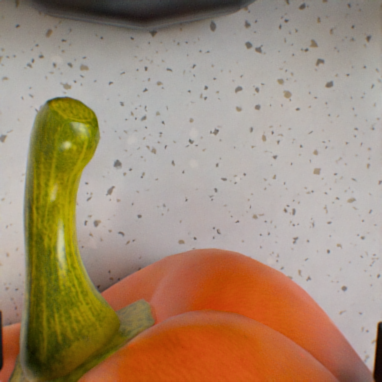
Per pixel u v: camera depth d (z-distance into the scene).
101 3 0.129
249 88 0.153
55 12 0.131
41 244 0.115
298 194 0.157
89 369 0.105
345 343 0.115
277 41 0.152
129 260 0.155
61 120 0.108
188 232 0.155
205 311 0.104
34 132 0.110
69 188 0.115
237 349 0.093
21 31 0.147
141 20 0.131
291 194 0.157
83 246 0.153
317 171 0.156
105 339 0.113
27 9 0.146
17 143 0.149
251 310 0.107
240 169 0.155
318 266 0.159
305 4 0.152
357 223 0.159
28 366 0.113
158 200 0.154
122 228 0.154
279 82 0.153
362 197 0.158
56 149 0.109
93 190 0.152
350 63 0.154
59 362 0.110
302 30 0.152
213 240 0.156
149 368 0.090
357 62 0.154
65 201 0.115
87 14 0.131
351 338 0.162
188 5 0.131
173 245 0.155
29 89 0.148
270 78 0.153
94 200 0.152
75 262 0.117
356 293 0.161
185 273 0.118
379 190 0.158
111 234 0.154
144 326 0.111
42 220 0.115
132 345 0.094
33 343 0.113
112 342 0.112
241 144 0.154
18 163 0.150
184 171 0.154
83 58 0.149
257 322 0.105
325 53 0.154
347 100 0.155
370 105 0.156
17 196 0.151
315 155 0.156
